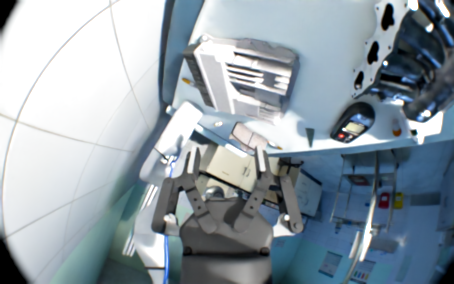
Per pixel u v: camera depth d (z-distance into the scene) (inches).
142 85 17.12
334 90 8.91
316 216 117.80
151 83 19.96
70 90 5.31
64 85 4.58
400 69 3.53
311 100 10.93
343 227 99.08
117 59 8.69
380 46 3.60
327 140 14.58
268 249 3.82
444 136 3.89
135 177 59.96
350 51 5.93
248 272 2.67
